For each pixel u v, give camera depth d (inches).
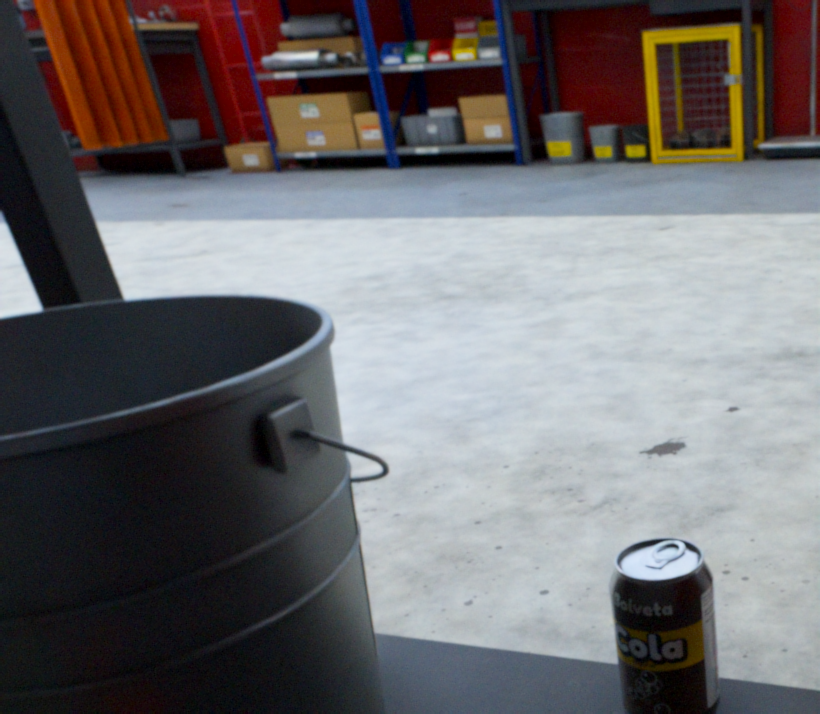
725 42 217.74
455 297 104.13
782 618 42.37
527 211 159.52
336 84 249.40
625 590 21.63
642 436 63.35
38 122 24.11
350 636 21.20
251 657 18.50
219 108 262.60
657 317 91.33
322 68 231.88
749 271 107.46
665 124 230.98
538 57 229.12
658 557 22.25
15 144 23.66
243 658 18.38
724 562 47.26
